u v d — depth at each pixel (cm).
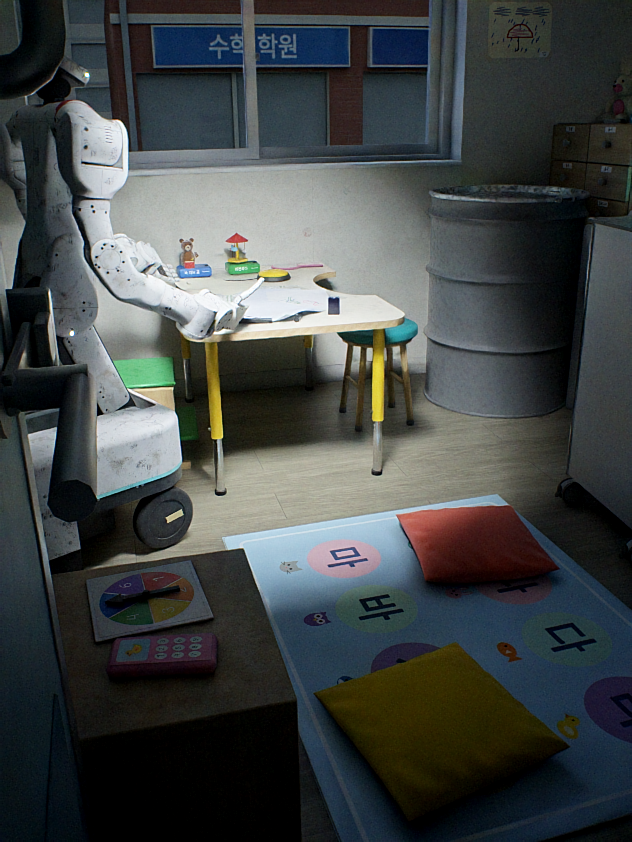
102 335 328.9
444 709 147.0
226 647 81.9
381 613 190.5
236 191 322.1
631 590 198.3
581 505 242.6
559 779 140.9
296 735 75.7
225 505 247.2
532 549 205.0
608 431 217.5
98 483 200.1
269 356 350.9
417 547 210.0
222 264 331.2
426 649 177.2
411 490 254.8
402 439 295.5
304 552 218.3
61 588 92.8
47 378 42.5
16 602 41.7
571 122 347.7
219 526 234.4
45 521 192.8
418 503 246.1
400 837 130.1
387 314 246.1
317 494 253.4
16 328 54.4
